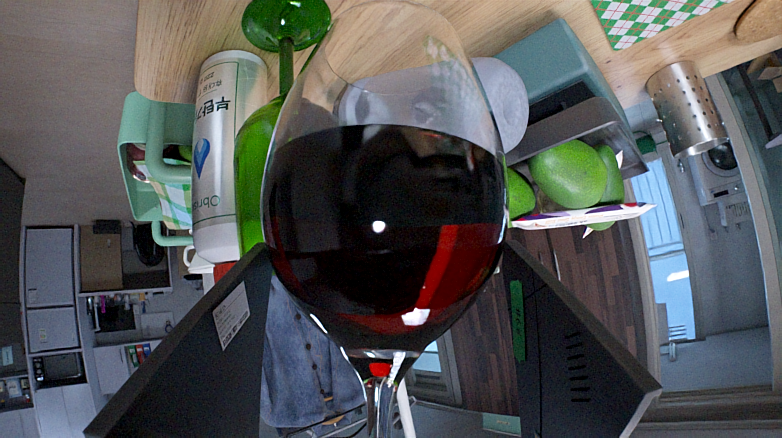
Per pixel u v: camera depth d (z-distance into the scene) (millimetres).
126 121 264
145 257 2627
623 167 422
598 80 245
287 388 809
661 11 218
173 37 186
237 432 62
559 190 243
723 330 2020
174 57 207
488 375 1829
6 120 731
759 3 171
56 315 1812
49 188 1378
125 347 2581
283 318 876
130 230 2712
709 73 340
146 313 2949
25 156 991
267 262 98
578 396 53
